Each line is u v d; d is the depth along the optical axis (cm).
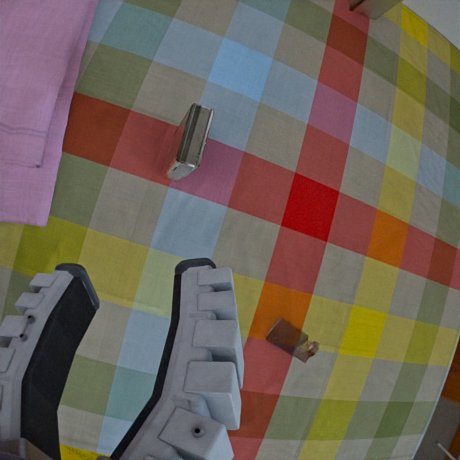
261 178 30.3
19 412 7.3
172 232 27.9
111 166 26.5
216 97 29.2
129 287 26.8
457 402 89.0
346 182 33.0
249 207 29.9
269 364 30.2
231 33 29.8
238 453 29.1
